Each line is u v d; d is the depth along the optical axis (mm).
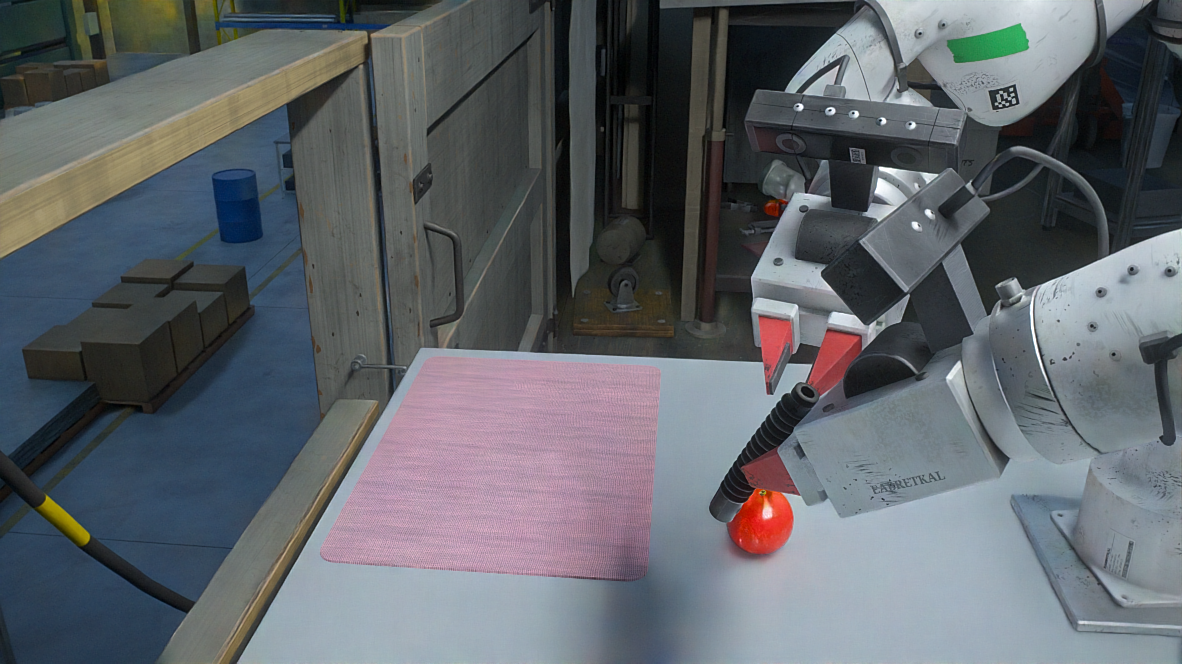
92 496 8055
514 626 781
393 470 983
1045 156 446
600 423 1071
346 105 1318
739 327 3139
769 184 3689
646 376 1174
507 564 849
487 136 2008
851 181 618
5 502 7961
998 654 753
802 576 839
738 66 4241
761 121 607
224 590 1080
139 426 9104
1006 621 787
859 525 907
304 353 10542
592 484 963
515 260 2415
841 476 483
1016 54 640
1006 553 868
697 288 3139
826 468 486
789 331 599
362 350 1455
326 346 1458
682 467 996
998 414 435
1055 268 3640
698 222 3057
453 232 1417
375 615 792
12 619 6686
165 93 920
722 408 1109
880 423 461
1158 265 392
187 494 8097
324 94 1315
